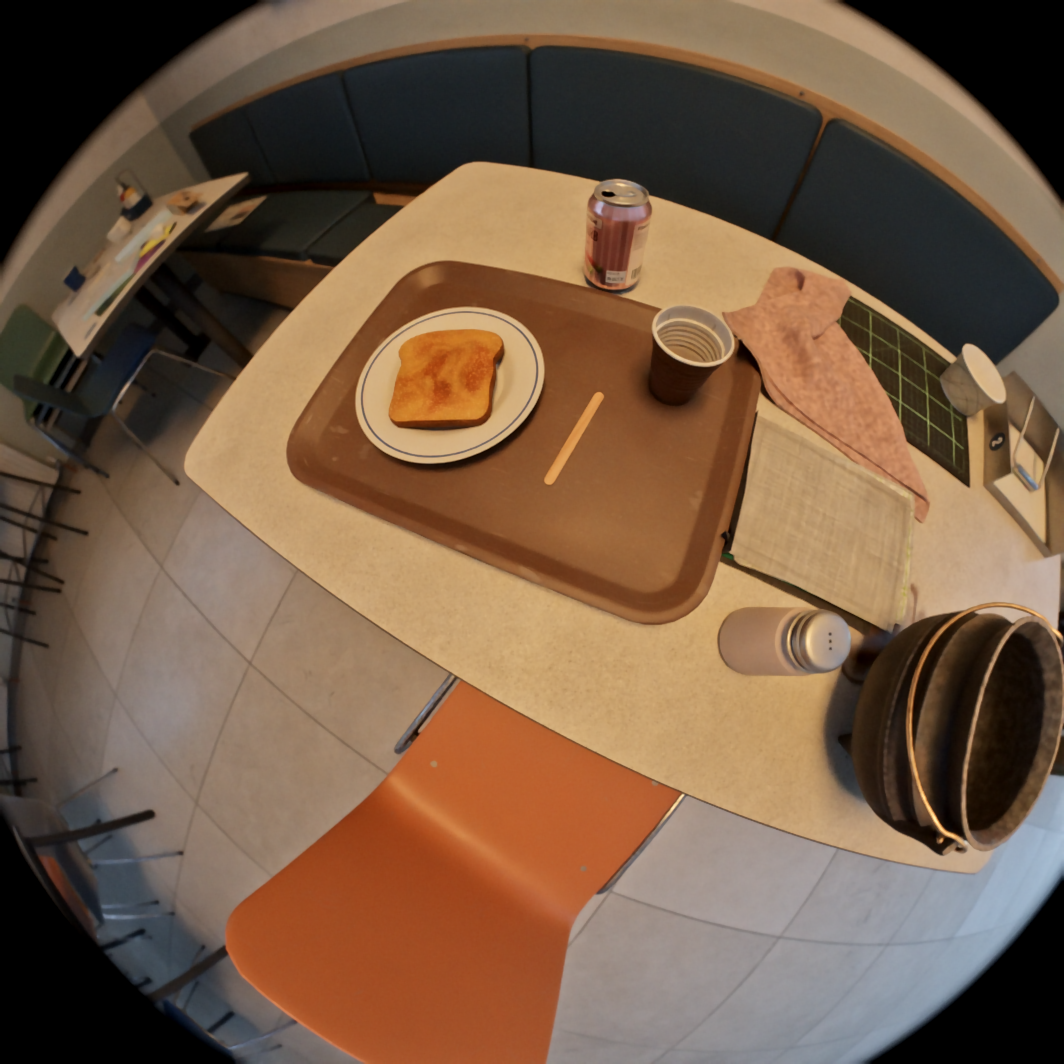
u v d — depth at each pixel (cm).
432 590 31.1
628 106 50.7
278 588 107.0
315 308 40.6
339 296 40.8
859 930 69.5
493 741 54.8
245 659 101.4
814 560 30.0
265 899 24.7
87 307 50.7
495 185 46.3
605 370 35.6
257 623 104.3
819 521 30.9
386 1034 17.0
